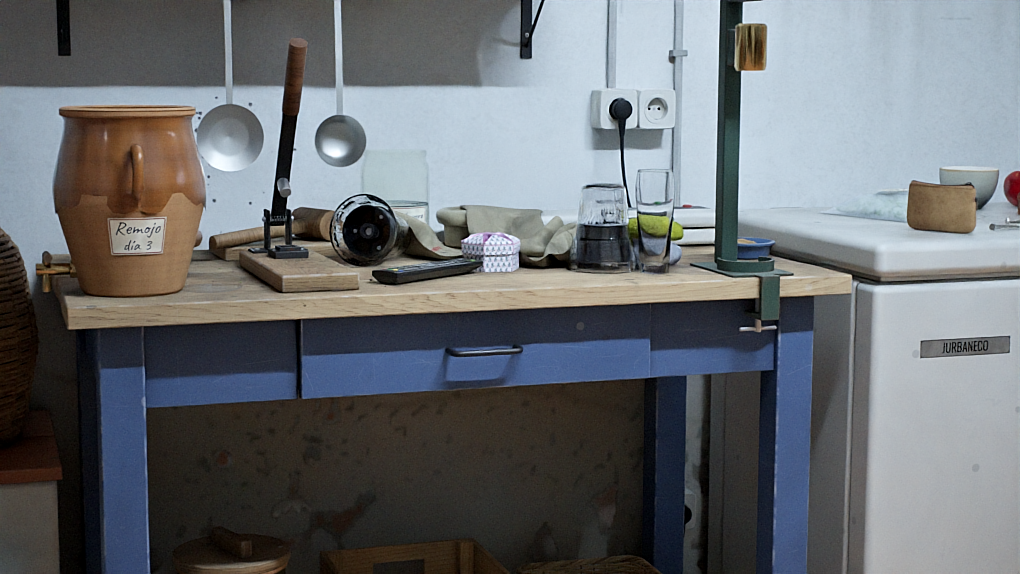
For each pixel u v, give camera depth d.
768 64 3.050
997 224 2.750
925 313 2.504
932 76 3.160
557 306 2.317
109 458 2.188
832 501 2.623
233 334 2.230
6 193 2.659
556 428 3.011
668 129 3.004
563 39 2.919
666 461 2.957
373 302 2.232
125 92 2.697
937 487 2.551
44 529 2.351
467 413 2.954
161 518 2.806
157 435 2.786
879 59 3.120
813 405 2.671
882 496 2.522
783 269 2.513
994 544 2.597
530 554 3.028
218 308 2.168
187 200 2.191
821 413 2.647
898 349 2.497
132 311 2.133
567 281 2.369
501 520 3.002
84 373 2.616
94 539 2.655
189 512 2.819
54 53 2.654
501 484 2.992
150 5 2.691
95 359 2.220
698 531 3.130
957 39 3.167
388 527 2.936
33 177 2.669
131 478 2.200
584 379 2.384
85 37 2.666
